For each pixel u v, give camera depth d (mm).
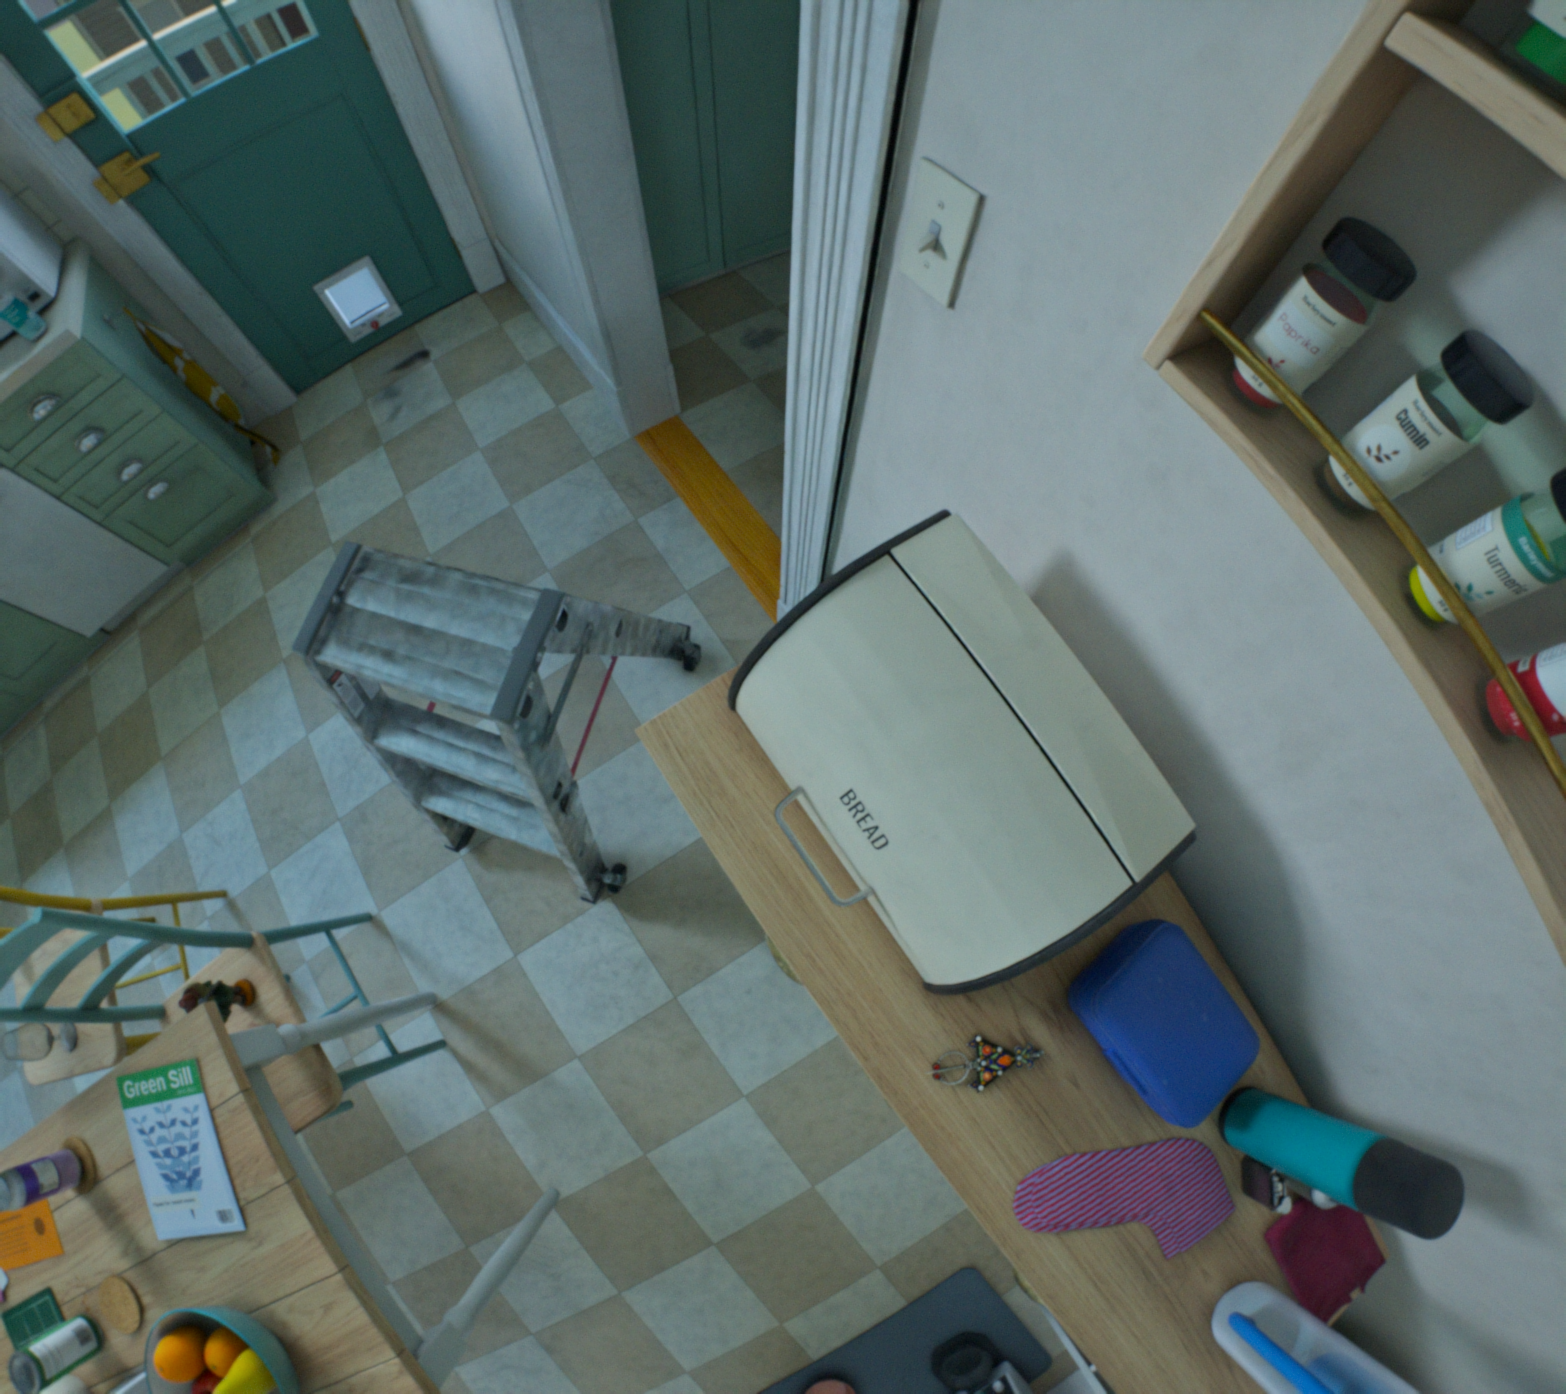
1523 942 267
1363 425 213
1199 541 393
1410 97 133
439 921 1407
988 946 476
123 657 1564
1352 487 228
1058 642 490
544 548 1681
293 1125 867
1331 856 414
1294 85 164
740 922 1438
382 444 1786
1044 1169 532
